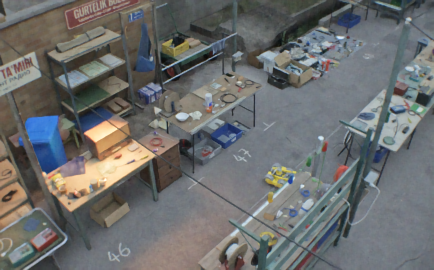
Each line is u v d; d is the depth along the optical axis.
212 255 3.521
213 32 8.587
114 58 5.929
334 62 7.793
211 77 7.352
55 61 5.446
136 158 4.540
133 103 6.328
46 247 3.973
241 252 3.321
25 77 3.264
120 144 4.656
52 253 3.955
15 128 5.419
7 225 4.462
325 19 9.170
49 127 4.734
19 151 5.262
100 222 4.683
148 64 6.386
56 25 5.240
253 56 7.552
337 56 7.907
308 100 6.771
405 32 2.969
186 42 7.298
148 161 4.531
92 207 4.762
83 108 5.650
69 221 4.523
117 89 6.027
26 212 4.627
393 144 4.740
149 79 7.056
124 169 4.400
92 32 5.553
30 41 5.046
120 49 6.278
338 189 3.550
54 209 4.154
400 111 5.209
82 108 5.641
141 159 4.527
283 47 8.195
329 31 8.868
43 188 3.926
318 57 7.936
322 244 4.164
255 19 8.628
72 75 5.570
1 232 4.387
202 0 8.826
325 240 4.203
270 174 5.261
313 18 9.925
